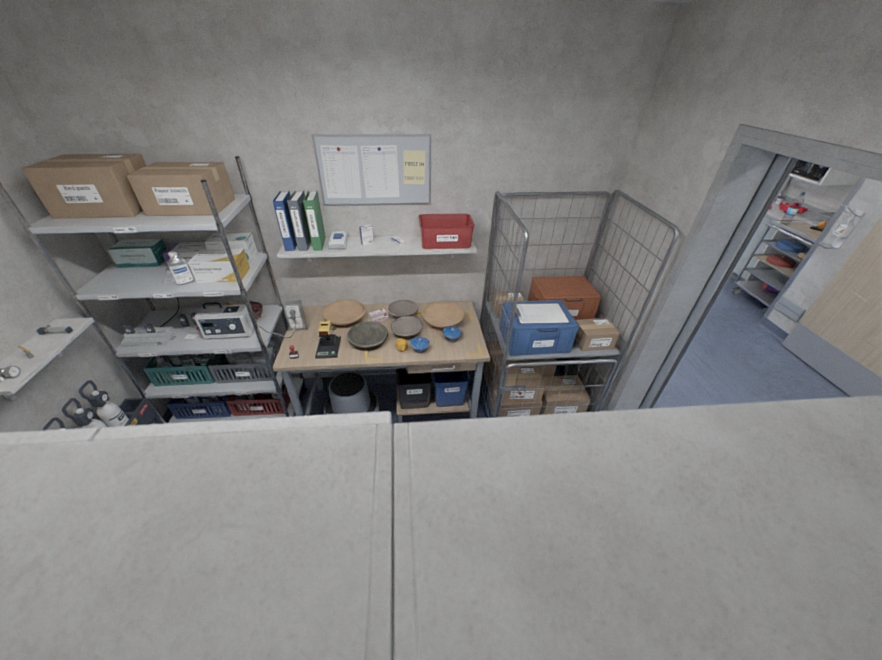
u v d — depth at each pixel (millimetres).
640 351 2260
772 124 1424
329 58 1876
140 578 293
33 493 348
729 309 4369
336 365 2260
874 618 278
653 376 2399
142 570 298
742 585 294
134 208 1890
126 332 2312
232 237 2260
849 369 3253
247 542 316
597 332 2302
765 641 266
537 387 2574
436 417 3033
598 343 2332
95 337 2289
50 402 1984
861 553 314
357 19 1792
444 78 1968
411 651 260
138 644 261
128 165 1863
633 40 1933
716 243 1821
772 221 4094
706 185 1742
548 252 2601
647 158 2146
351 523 329
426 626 271
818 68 1262
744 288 4464
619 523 332
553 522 332
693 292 1999
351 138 2103
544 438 404
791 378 3449
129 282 2111
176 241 2393
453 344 2428
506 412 2689
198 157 2104
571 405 2615
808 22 1286
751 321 4178
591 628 271
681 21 1851
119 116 1954
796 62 1330
